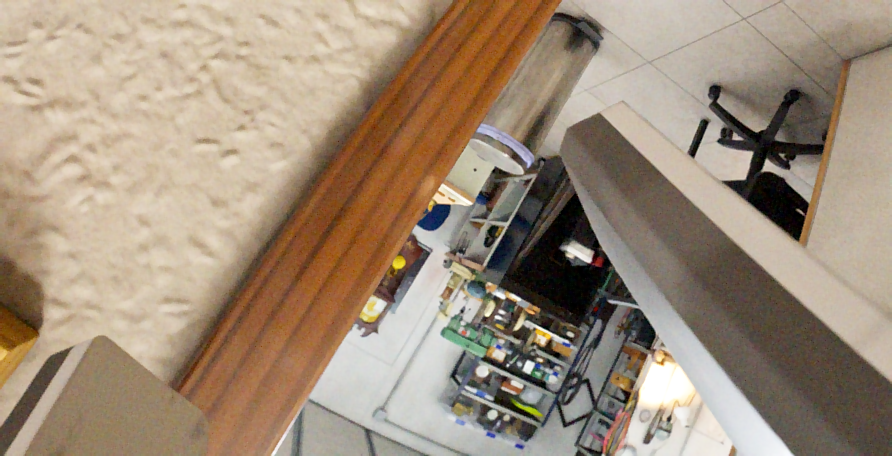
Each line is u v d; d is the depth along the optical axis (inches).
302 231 5.37
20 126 4.16
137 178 4.78
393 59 7.08
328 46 6.64
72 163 4.39
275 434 4.30
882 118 55.14
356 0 7.07
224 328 4.50
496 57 7.54
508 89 79.92
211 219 5.11
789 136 87.97
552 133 136.43
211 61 5.72
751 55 75.63
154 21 5.44
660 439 131.96
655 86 94.17
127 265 4.38
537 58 83.09
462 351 166.10
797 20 66.12
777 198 69.10
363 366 147.13
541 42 85.35
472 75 7.25
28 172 4.07
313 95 6.32
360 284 5.49
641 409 138.37
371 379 146.62
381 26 7.14
